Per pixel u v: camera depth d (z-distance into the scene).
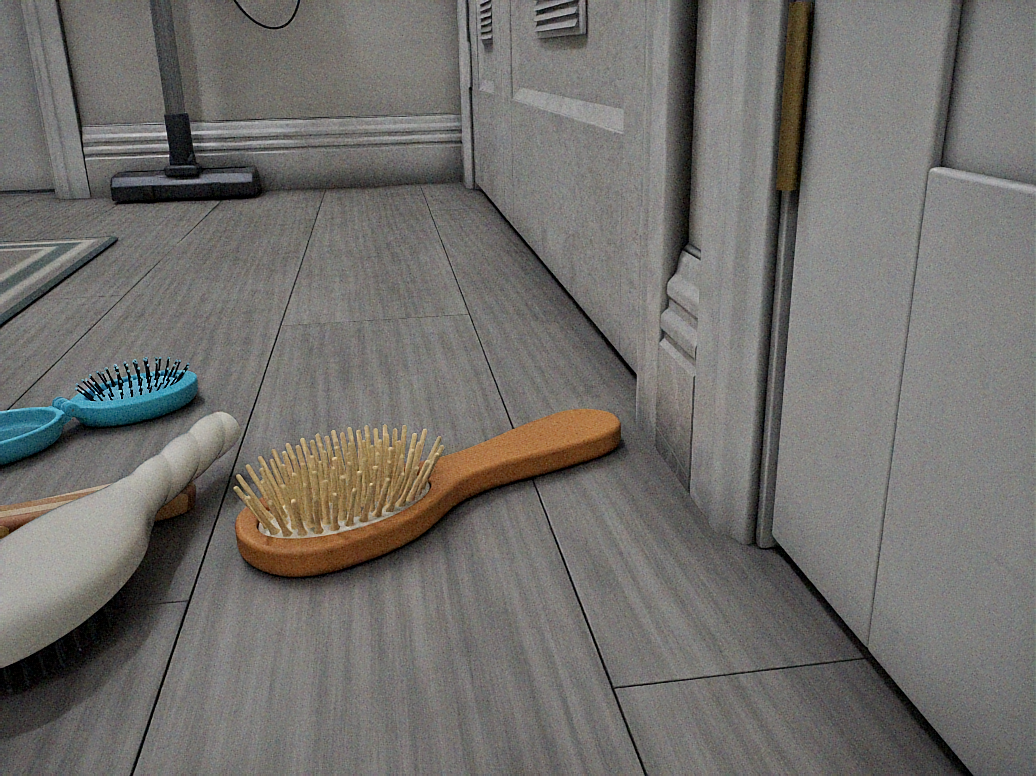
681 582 0.439
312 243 1.258
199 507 0.524
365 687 0.371
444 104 1.781
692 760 0.329
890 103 0.324
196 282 1.053
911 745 0.334
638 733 0.343
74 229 1.406
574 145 0.839
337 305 0.942
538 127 1.018
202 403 0.682
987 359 0.281
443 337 0.827
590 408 0.655
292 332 0.853
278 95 1.731
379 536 0.459
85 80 1.674
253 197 1.686
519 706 0.358
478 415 0.647
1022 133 0.268
